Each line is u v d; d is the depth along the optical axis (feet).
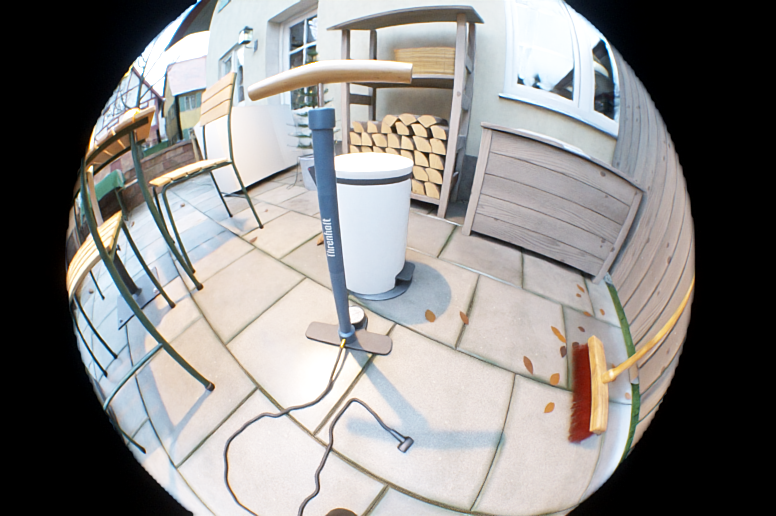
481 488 0.829
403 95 4.364
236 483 0.727
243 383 1.441
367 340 1.872
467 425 1.255
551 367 1.547
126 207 5.464
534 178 2.467
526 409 1.272
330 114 0.796
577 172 2.031
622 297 1.823
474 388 1.505
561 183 2.257
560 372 1.480
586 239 2.357
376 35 3.355
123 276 1.672
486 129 2.477
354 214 1.758
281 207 4.494
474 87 3.471
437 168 3.676
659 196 1.016
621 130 1.838
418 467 1.025
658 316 0.897
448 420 1.305
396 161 1.717
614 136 2.101
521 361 1.659
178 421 0.953
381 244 1.955
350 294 2.424
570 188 2.204
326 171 0.950
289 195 5.094
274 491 0.773
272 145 6.125
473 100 3.659
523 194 2.680
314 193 5.162
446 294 2.416
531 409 1.261
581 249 2.474
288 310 2.160
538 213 2.677
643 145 1.195
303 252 3.044
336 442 1.169
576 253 2.554
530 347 1.771
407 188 1.803
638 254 1.586
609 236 2.073
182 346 1.582
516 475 0.831
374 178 1.561
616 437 0.608
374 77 0.672
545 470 0.772
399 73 0.640
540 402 1.292
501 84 3.128
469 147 4.321
